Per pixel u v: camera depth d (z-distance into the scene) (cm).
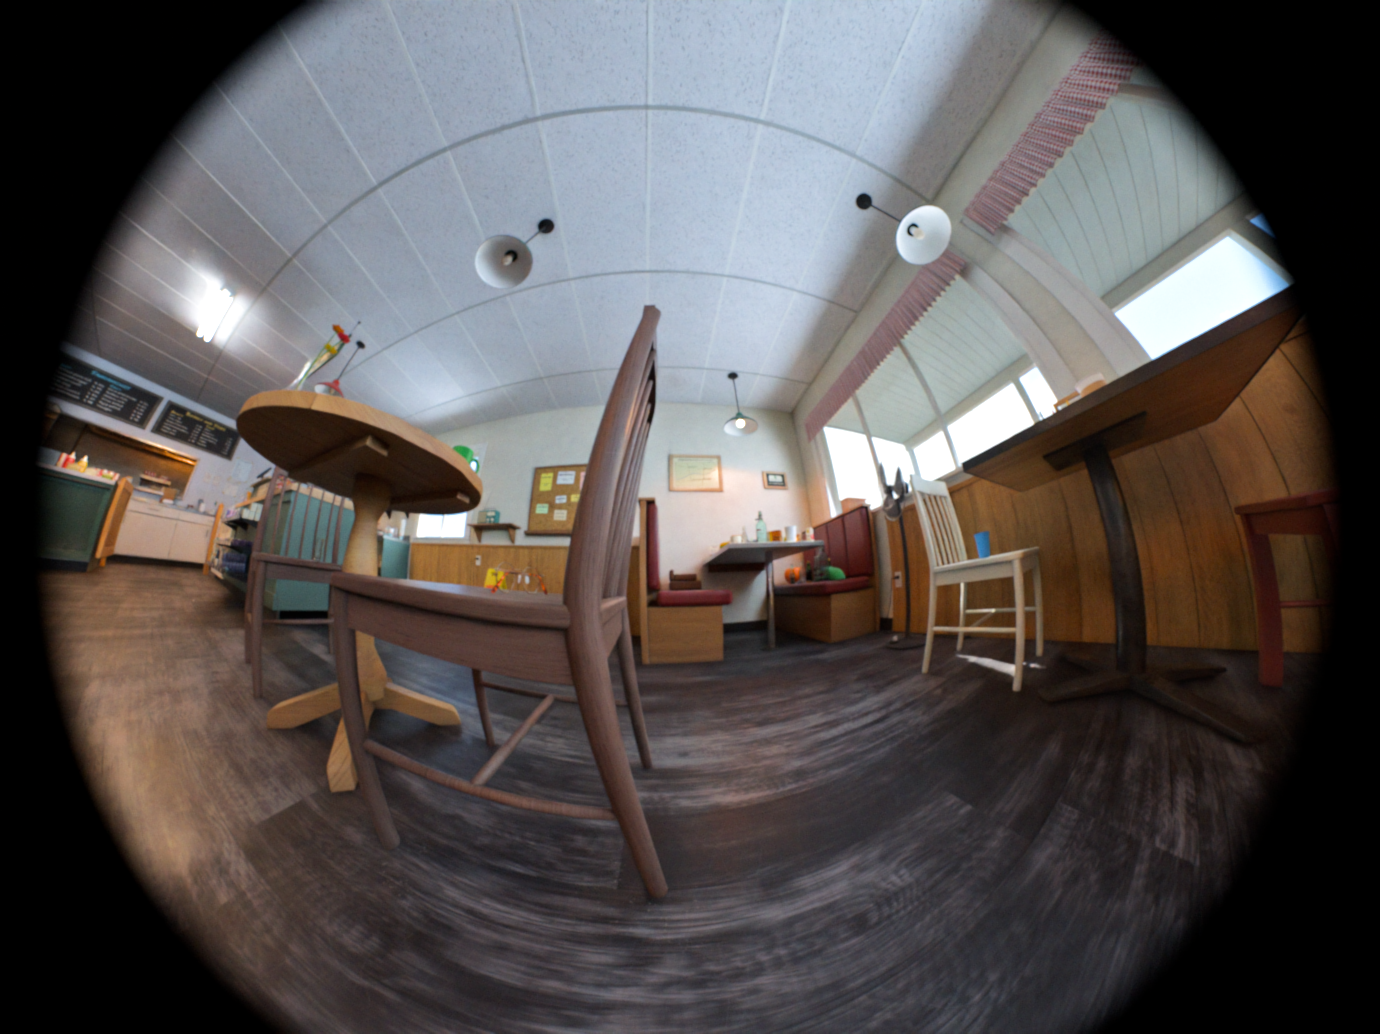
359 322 71.2
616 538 41.8
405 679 56.0
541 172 44.6
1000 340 104.7
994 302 42.6
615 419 24.9
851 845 16.1
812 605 200.4
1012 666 40.6
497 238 53.2
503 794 14.9
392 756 11.5
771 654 163.8
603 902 10.4
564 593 21.3
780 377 270.8
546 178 49.2
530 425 303.0
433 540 257.0
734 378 276.1
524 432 300.3
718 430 320.9
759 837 23.2
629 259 126.2
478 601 18.9
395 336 108.3
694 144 42.2
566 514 282.3
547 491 285.6
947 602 109.7
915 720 44.6
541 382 254.6
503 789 28.3
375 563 38.6
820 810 26.5
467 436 292.6
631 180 62.8
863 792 27.3
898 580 159.7
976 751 21.4
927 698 52.8
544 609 20.2
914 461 350.9
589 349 220.5
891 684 74.3
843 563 215.5
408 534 252.7
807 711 73.5
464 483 53.9
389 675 52.3
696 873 16.6
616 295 160.4
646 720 77.2
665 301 172.7
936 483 95.1
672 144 42.0
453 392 220.8
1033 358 36.3
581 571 21.4
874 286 122.7
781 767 44.5
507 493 281.9
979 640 75.8
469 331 149.4
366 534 35.8
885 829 16.5
